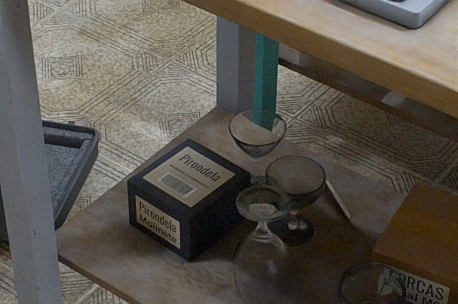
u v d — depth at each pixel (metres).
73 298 1.982
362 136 2.336
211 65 2.520
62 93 2.435
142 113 2.385
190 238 1.708
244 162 1.923
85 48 2.564
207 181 1.746
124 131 2.338
